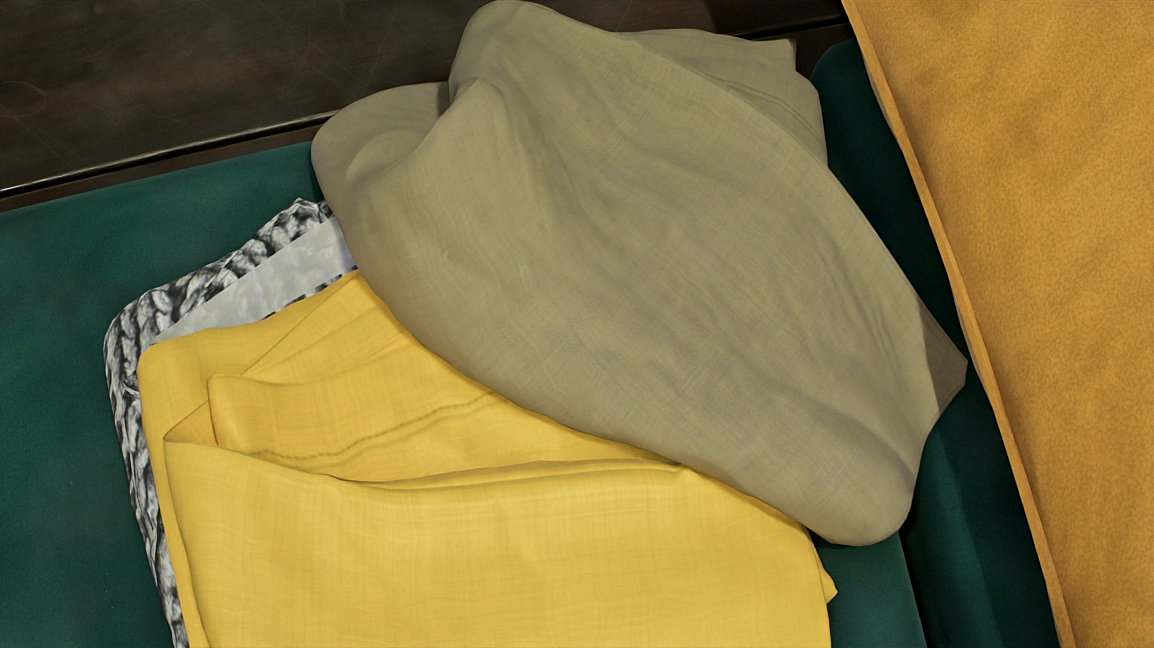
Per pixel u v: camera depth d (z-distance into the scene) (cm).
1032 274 50.4
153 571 50.3
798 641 49.3
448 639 47.5
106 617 51.7
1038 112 51.4
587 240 52.5
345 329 53.7
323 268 56.6
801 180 56.5
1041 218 50.6
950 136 53.4
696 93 58.3
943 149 53.7
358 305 54.5
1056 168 50.7
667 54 59.2
